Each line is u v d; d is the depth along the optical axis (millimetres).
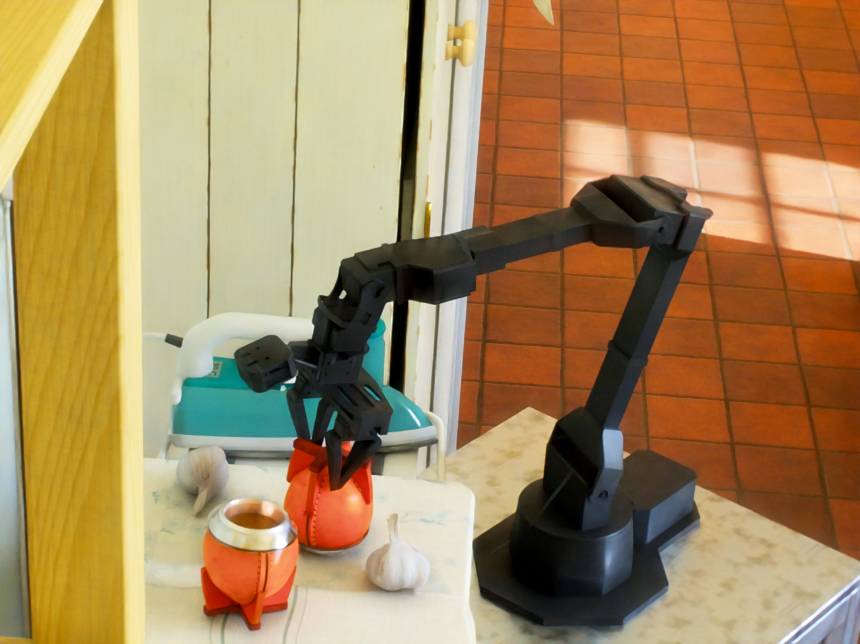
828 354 4350
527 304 4470
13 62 678
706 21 5978
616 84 5543
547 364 4255
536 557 2265
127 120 843
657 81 5575
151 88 2444
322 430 2131
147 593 2060
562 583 2261
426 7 2381
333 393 2034
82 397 888
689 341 4367
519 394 4147
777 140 5282
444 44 2785
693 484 2403
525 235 2076
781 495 3883
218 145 2474
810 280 4633
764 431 4075
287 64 2420
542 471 2497
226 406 2297
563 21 5920
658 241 2100
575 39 5806
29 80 667
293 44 2408
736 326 4434
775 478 3932
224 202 2509
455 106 3467
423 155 2468
